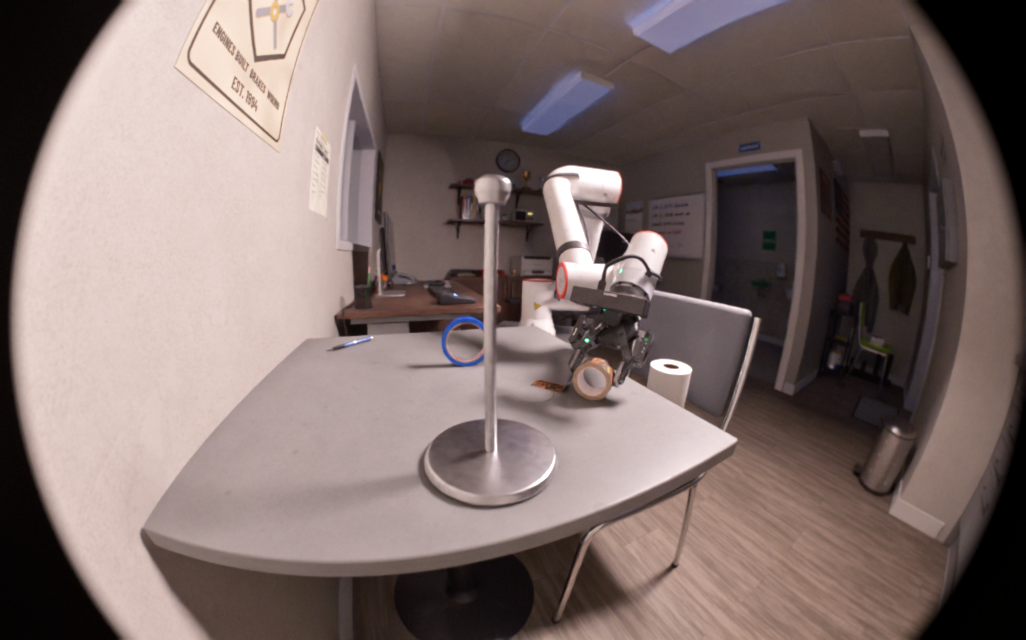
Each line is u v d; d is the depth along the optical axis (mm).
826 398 1690
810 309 1700
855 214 2025
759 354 2955
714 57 1168
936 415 366
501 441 320
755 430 1462
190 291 246
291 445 279
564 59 1547
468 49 1441
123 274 117
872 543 396
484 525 215
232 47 182
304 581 377
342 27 613
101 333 86
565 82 1856
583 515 227
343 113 946
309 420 338
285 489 210
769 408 1701
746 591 527
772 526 754
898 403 1251
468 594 631
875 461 675
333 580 517
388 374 521
